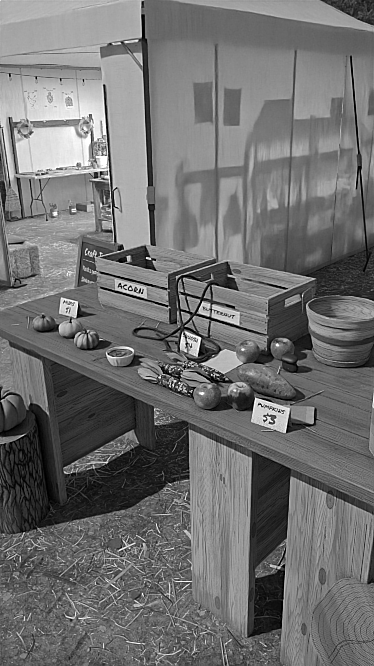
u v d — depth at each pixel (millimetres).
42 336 2273
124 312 2514
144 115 3993
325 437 1546
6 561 2354
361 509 1487
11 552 2406
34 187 9698
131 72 3959
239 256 5116
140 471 2917
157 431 3266
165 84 3980
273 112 4981
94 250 4144
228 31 4260
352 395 1762
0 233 5742
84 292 2797
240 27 4335
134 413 3084
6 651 1969
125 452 3079
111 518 2590
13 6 6559
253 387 1761
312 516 1612
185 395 1779
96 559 2358
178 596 2172
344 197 6329
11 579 2269
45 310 2563
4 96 8929
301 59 5099
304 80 5212
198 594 2119
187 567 2306
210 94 4334
